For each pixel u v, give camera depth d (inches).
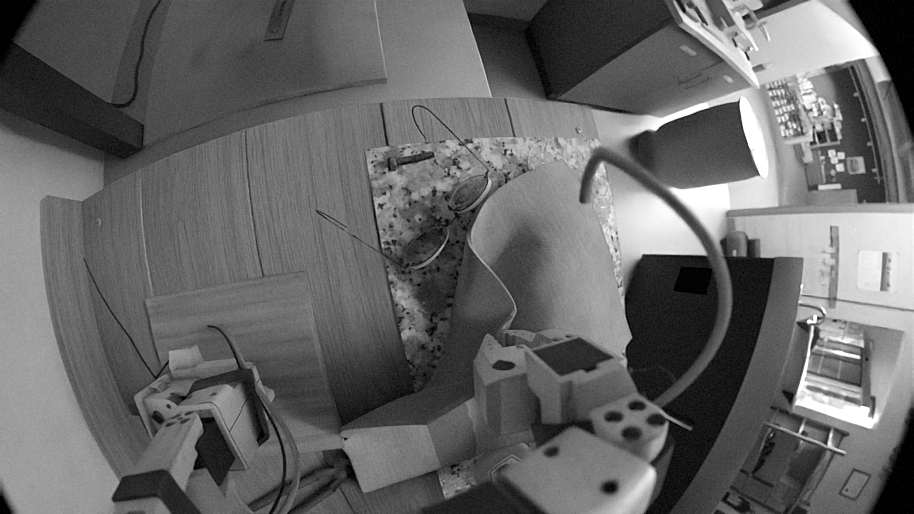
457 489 11.94
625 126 56.92
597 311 10.22
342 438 9.86
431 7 12.14
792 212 46.64
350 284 10.18
